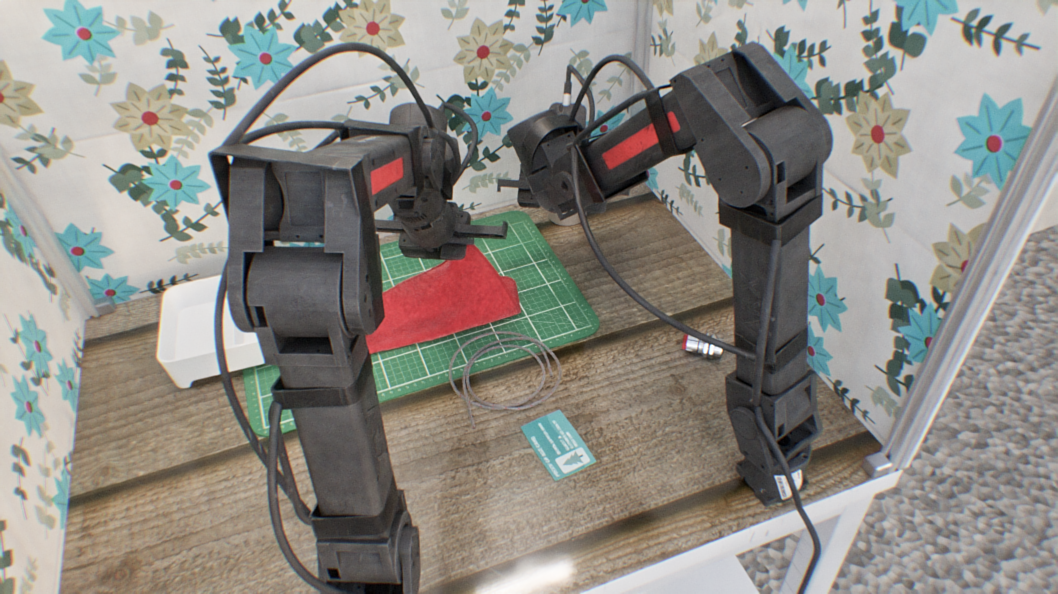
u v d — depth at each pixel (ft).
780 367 2.204
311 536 2.543
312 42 3.037
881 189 2.364
